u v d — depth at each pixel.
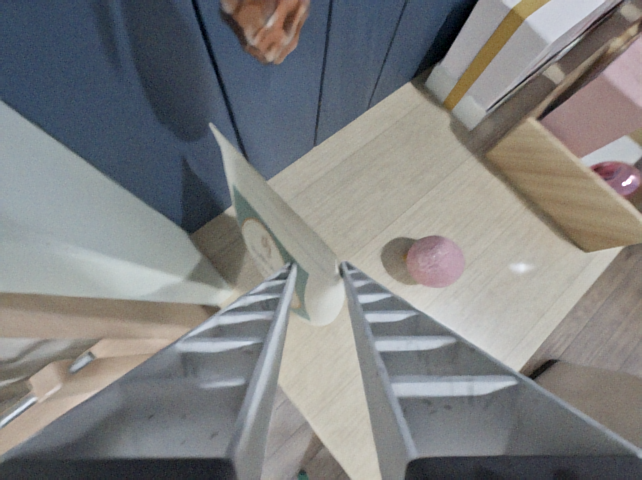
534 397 0.054
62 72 0.116
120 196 0.170
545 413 0.052
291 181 0.337
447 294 0.322
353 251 0.324
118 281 0.114
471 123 0.369
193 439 0.060
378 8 0.219
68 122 0.133
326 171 0.345
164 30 0.129
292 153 0.319
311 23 0.185
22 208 0.074
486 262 0.335
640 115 0.242
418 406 0.057
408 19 0.261
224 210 0.318
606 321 1.184
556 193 0.328
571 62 0.426
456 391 0.056
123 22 0.116
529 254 0.343
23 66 0.106
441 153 0.366
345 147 0.355
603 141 0.273
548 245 0.348
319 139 0.339
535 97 0.403
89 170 0.152
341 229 0.329
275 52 0.099
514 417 0.058
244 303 0.102
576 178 0.301
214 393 0.057
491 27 0.288
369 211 0.337
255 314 0.087
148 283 0.134
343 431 0.278
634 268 1.256
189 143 0.197
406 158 0.360
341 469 0.966
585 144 0.286
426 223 0.340
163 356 0.067
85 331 0.186
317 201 0.334
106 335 0.208
